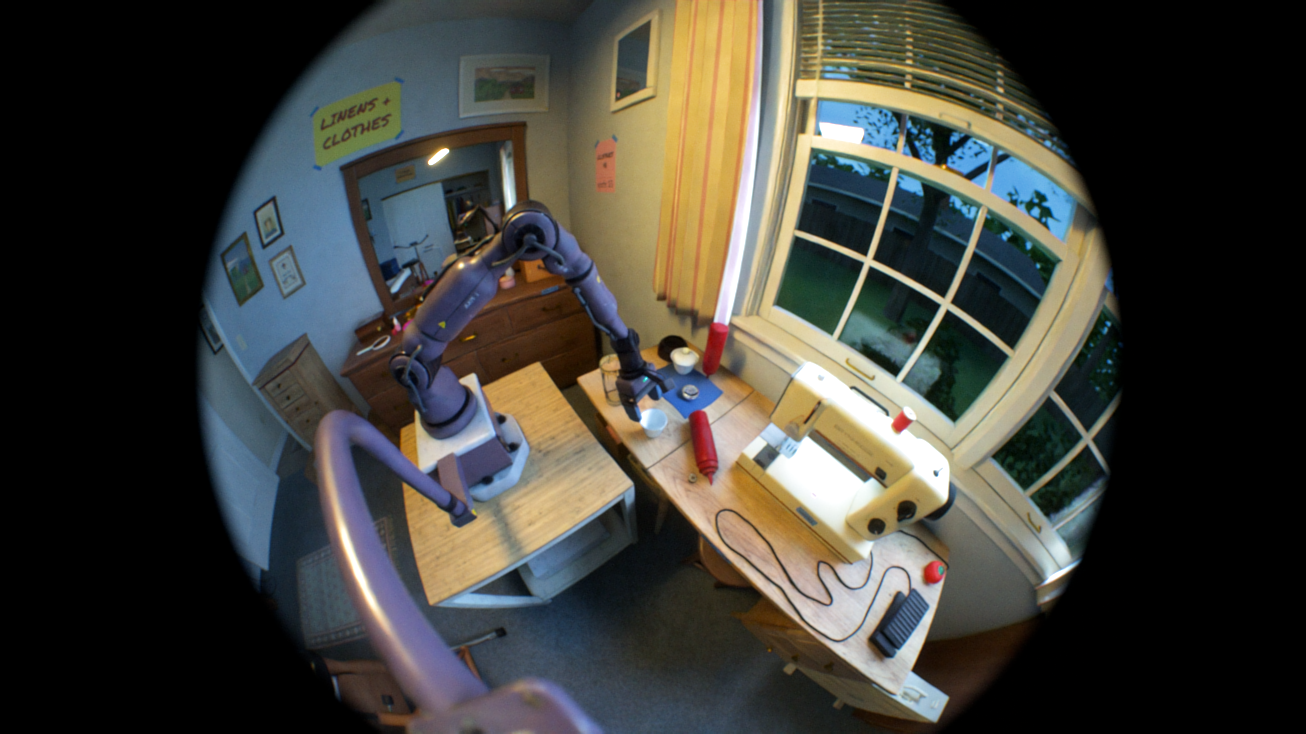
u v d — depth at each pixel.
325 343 0.694
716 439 0.650
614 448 1.320
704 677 0.513
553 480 0.488
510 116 0.852
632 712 0.373
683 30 0.310
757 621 0.515
